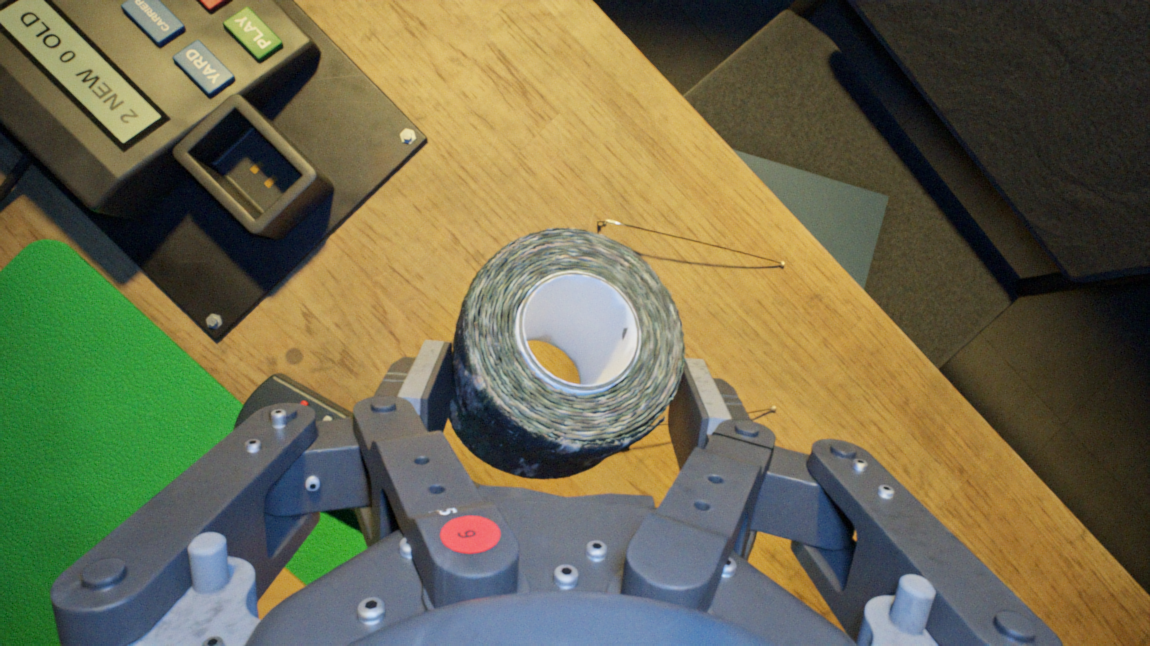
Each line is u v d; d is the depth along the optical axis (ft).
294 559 1.525
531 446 0.561
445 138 1.551
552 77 1.569
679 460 0.581
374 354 1.544
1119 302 4.342
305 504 0.464
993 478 1.672
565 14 1.569
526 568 0.345
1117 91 1.787
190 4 1.392
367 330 1.542
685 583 0.302
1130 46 1.695
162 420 1.497
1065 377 4.318
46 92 1.293
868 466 0.457
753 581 0.349
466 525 0.326
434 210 1.551
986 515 1.672
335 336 1.536
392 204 1.543
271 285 1.511
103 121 1.307
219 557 0.339
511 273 0.579
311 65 1.511
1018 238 4.279
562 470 0.640
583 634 0.192
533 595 0.209
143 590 0.309
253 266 1.507
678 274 1.600
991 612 0.336
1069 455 4.328
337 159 1.519
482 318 0.561
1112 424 4.349
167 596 0.326
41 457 1.478
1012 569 1.679
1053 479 4.321
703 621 0.207
